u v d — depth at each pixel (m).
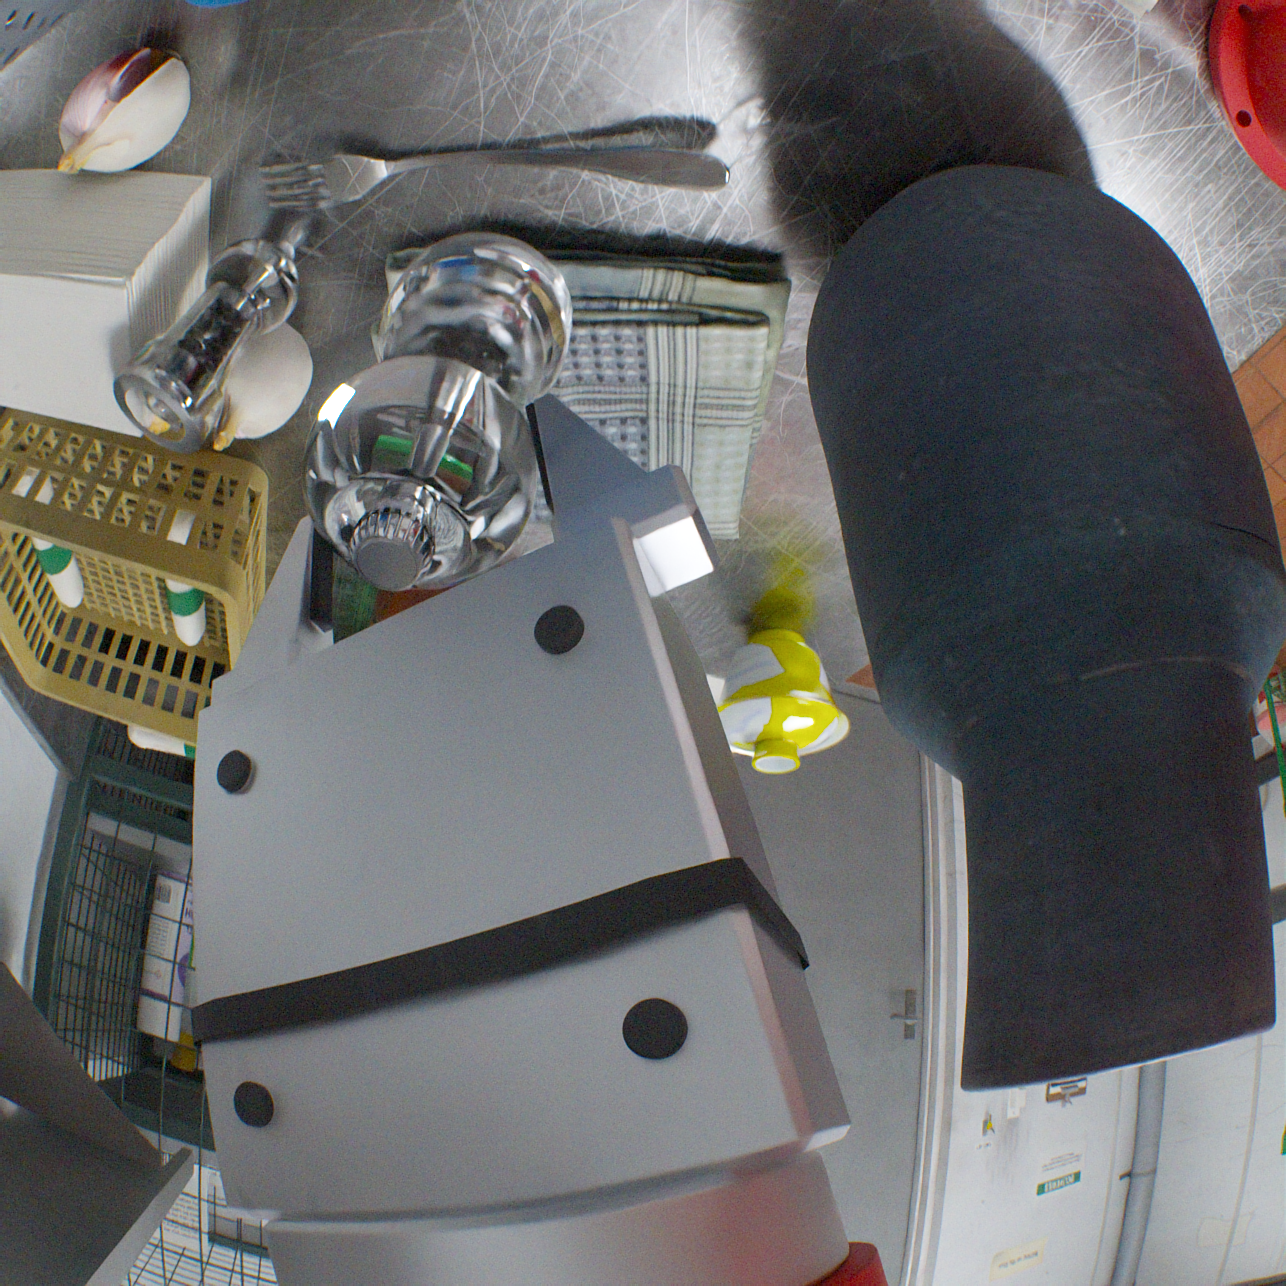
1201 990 0.128
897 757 2.614
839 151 0.272
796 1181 0.068
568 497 0.134
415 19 0.227
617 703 0.094
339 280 0.340
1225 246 0.261
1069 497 0.170
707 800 0.086
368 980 0.082
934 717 0.210
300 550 0.156
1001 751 0.188
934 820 2.503
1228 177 0.230
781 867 2.275
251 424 0.350
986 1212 1.863
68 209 0.250
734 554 0.505
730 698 0.538
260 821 0.103
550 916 0.080
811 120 0.261
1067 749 0.171
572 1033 0.075
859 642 0.582
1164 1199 1.992
